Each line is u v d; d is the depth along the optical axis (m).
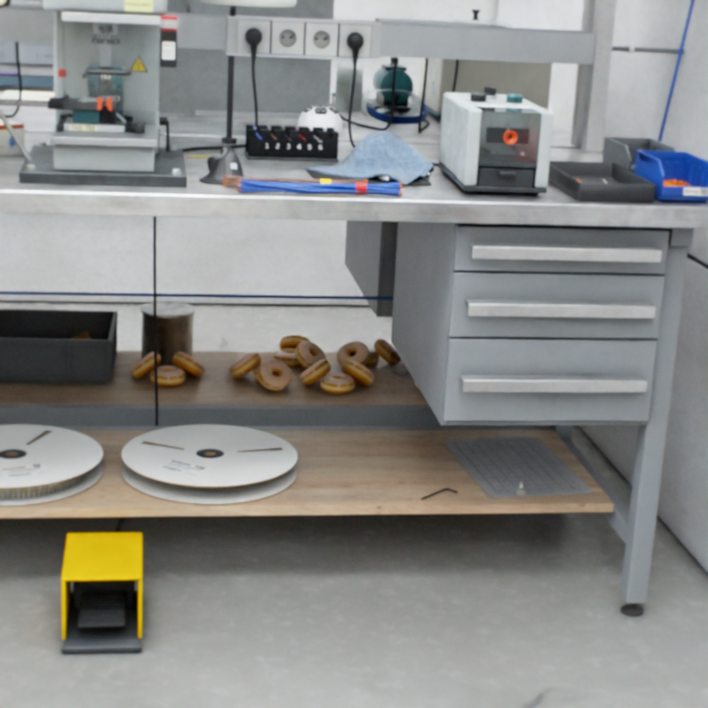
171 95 3.623
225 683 2.618
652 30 3.552
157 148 2.782
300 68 3.651
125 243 5.159
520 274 2.697
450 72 3.707
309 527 3.329
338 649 2.765
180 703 2.542
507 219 2.615
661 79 3.487
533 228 2.675
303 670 2.679
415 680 2.664
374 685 2.638
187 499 2.928
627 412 2.808
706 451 3.191
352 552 3.206
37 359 3.603
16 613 2.841
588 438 4.038
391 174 2.736
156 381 3.405
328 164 2.940
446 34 3.213
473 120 2.622
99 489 2.964
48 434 3.146
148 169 2.589
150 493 2.949
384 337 4.958
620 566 3.206
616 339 2.771
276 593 2.986
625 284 2.732
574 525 3.421
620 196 2.669
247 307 5.261
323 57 3.139
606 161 2.995
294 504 2.939
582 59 3.274
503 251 2.643
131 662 2.675
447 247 2.729
